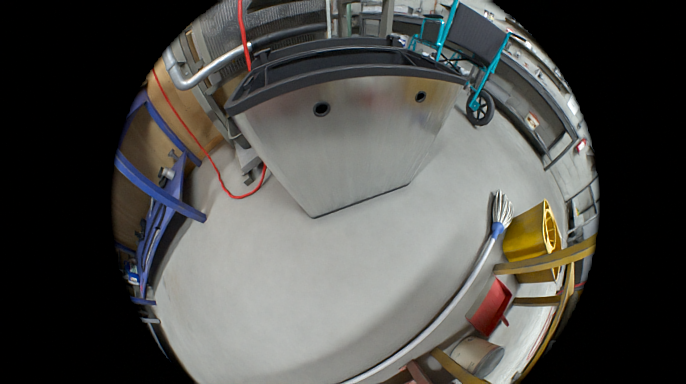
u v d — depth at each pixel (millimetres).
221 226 507
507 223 444
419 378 195
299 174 282
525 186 624
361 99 180
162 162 365
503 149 758
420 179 604
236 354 257
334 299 423
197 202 553
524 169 699
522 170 689
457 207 554
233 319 345
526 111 792
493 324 297
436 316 384
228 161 659
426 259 474
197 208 538
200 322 281
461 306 388
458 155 676
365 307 412
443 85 179
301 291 429
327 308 409
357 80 149
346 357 327
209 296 365
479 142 747
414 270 460
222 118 597
